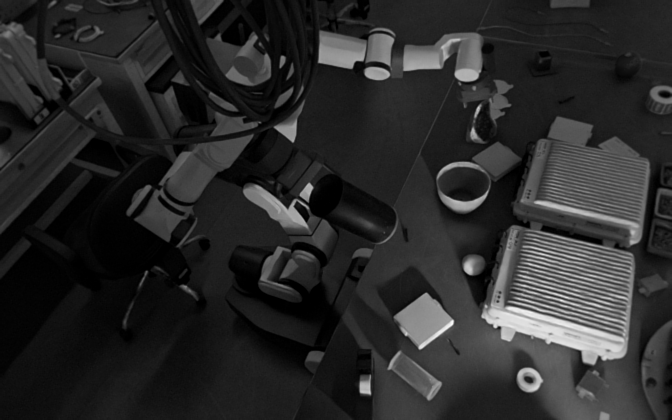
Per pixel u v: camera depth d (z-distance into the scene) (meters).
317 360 2.134
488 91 1.612
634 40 2.085
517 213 1.599
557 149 1.667
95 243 1.881
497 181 1.742
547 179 1.609
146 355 2.460
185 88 1.413
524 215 1.589
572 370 1.340
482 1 3.859
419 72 3.458
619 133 1.802
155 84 2.722
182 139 0.610
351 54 1.545
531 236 1.486
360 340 1.462
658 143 1.754
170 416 2.270
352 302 1.537
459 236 1.629
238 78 1.415
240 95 0.576
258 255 2.289
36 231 2.077
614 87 1.940
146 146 3.093
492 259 1.528
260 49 1.307
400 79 3.439
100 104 2.469
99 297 2.692
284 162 1.096
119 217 1.880
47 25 2.729
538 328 1.358
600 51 2.071
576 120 1.864
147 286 2.696
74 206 3.107
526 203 1.570
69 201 2.955
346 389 1.384
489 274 1.498
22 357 2.535
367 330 1.478
